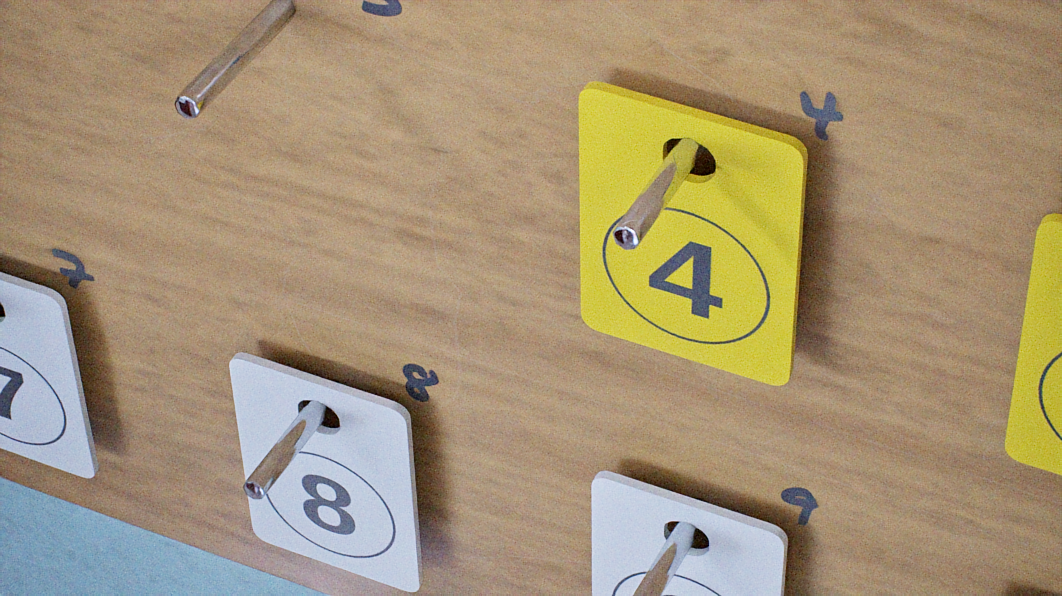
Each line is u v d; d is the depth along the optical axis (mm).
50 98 662
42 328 717
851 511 645
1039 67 524
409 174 626
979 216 559
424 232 638
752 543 654
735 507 663
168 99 643
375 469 697
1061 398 570
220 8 612
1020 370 570
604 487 663
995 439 606
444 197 626
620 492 662
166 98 643
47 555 856
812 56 547
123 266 698
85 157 673
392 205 636
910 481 628
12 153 684
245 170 650
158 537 819
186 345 712
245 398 699
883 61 540
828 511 649
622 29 565
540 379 659
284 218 656
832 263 588
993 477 615
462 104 601
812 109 557
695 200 577
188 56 629
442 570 736
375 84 609
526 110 594
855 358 606
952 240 567
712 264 587
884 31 535
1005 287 571
